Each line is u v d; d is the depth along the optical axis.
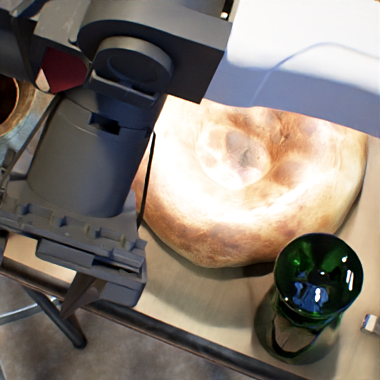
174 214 0.804
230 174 0.848
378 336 0.807
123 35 0.414
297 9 0.419
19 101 0.737
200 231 0.798
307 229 0.801
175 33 0.403
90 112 0.489
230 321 0.815
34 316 1.550
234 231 0.794
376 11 0.430
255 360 0.803
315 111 0.451
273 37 0.412
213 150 0.854
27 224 0.484
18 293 1.564
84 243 0.491
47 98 0.772
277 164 0.840
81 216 0.506
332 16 0.422
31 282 0.835
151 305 0.820
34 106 0.759
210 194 0.816
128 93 0.438
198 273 0.831
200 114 0.859
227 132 0.862
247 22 0.412
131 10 0.404
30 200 0.499
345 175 0.822
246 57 0.410
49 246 0.491
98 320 1.549
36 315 1.551
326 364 0.802
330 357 0.804
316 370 0.800
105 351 1.530
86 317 1.551
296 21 0.417
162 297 0.822
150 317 0.816
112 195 0.512
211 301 0.821
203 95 0.447
